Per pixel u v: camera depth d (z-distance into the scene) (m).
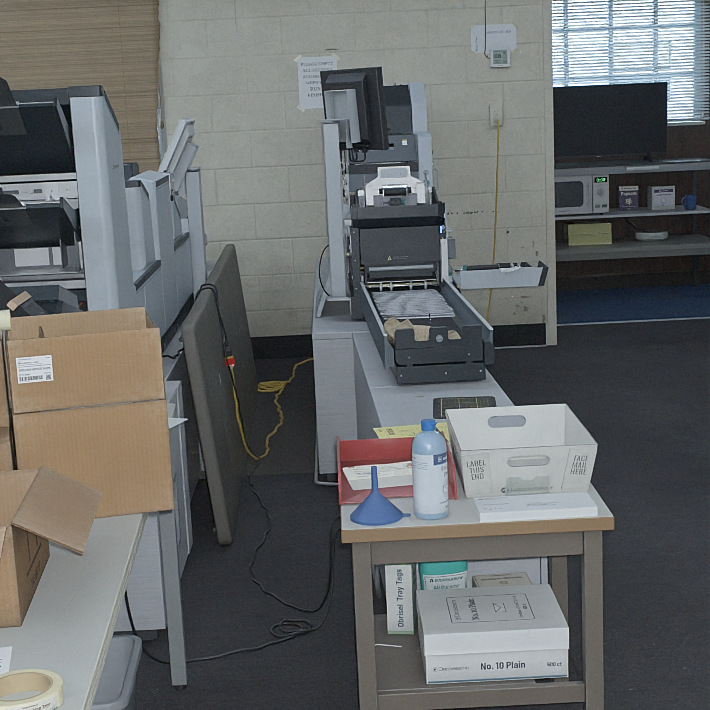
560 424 3.128
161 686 3.374
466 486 2.822
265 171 7.361
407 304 4.690
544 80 7.285
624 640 3.525
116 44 7.168
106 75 7.199
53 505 1.997
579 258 8.910
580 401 6.203
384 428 3.468
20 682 1.674
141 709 3.251
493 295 7.526
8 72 7.185
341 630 3.675
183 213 5.732
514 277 5.092
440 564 3.066
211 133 7.313
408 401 3.760
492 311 7.544
